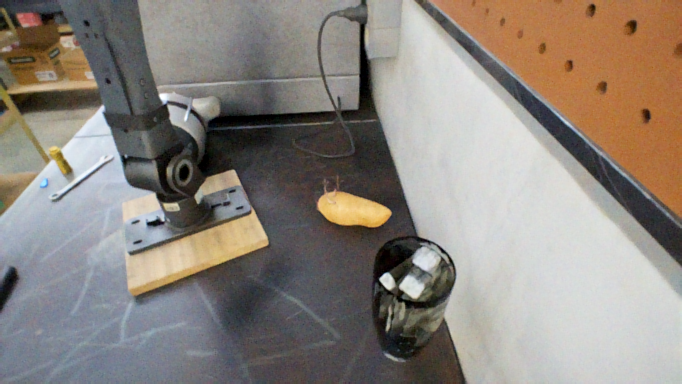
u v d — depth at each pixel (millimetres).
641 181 135
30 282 497
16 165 2266
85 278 502
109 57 365
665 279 152
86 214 604
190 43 719
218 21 696
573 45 166
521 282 270
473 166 345
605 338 188
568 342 219
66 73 2731
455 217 400
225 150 748
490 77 299
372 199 622
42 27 2774
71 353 418
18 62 2632
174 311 460
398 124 659
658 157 127
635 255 167
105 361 411
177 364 408
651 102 128
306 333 435
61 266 519
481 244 337
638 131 135
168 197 511
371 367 402
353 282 491
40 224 587
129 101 396
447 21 315
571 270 213
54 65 2708
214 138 786
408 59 559
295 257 526
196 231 541
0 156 2351
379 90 835
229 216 557
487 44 251
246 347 422
